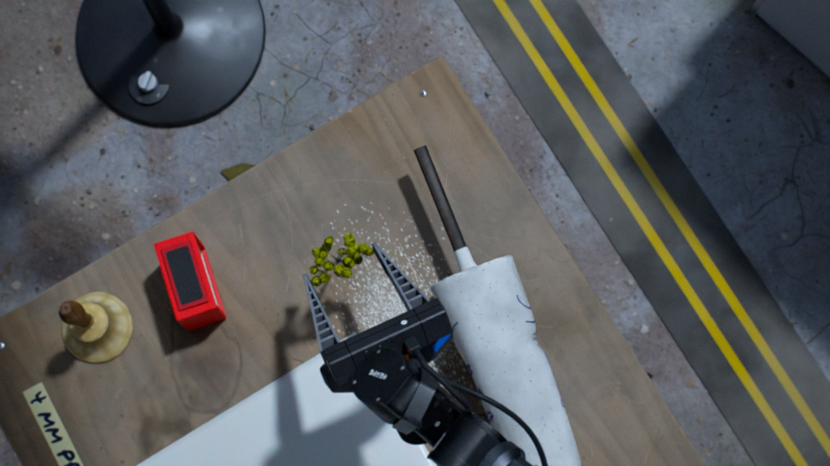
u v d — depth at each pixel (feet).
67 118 8.756
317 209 5.974
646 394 5.842
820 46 8.516
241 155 8.718
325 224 5.963
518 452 4.671
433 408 4.756
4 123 8.750
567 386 5.847
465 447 4.690
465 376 5.854
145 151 8.721
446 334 4.973
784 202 8.673
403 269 5.931
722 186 8.690
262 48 8.784
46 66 8.814
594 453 5.800
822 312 8.556
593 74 8.788
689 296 8.544
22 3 8.884
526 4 8.862
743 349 8.490
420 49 8.837
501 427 5.590
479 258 5.939
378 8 8.882
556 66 8.793
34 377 5.851
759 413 8.427
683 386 8.479
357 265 5.933
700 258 8.584
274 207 5.976
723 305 8.536
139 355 5.867
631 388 5.846
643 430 5.816
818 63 8.705
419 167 6.006
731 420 8.433
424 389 4.687
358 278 5.924
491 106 8.775
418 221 5.966
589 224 8.648
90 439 5.807
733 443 8.421
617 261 8.609
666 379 8.486
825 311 8.557
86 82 8.796
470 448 4.689
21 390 5.841
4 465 8.392
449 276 5.926
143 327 5.887
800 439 8.398
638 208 8.637
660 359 8.506
